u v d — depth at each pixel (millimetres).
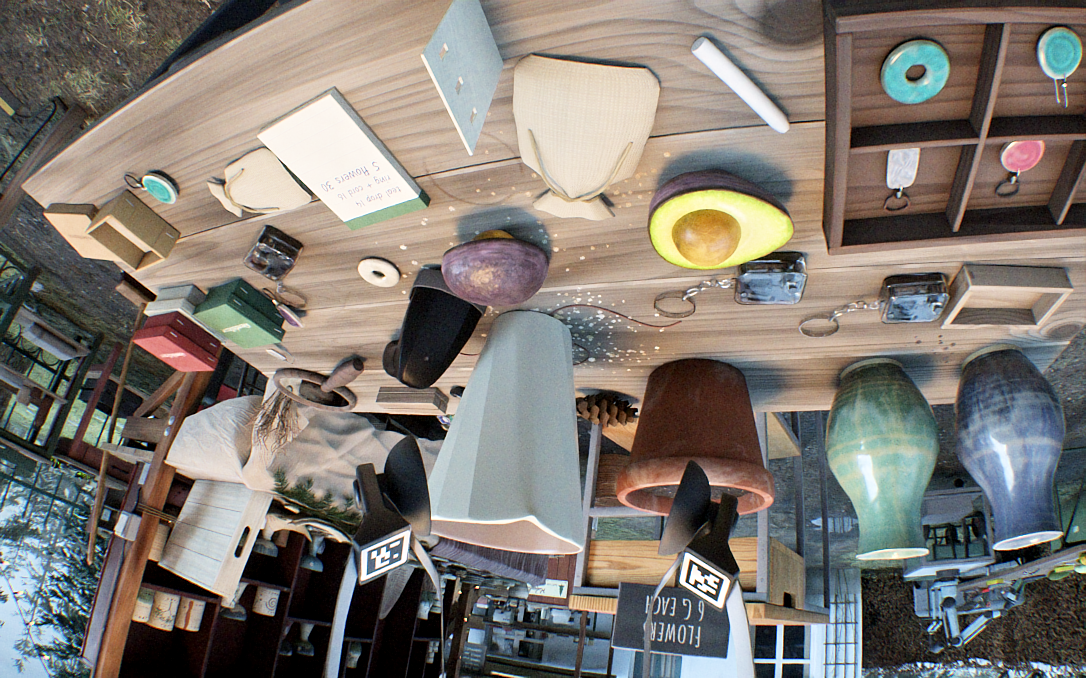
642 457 470
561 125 276
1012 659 4701
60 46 998
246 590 1978
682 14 221
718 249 289
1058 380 1779
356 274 455
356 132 302
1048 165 231
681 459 433
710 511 190
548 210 340
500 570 2618
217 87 283
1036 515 323
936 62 199
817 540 5247
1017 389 360
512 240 344
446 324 430
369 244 414
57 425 2456
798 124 264
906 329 410
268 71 272
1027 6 149
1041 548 4730
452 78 203
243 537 1829
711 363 497
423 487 180
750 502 496
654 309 442
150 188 363
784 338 452
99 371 2815
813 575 7555
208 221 409
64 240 1876
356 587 2619
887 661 6452
